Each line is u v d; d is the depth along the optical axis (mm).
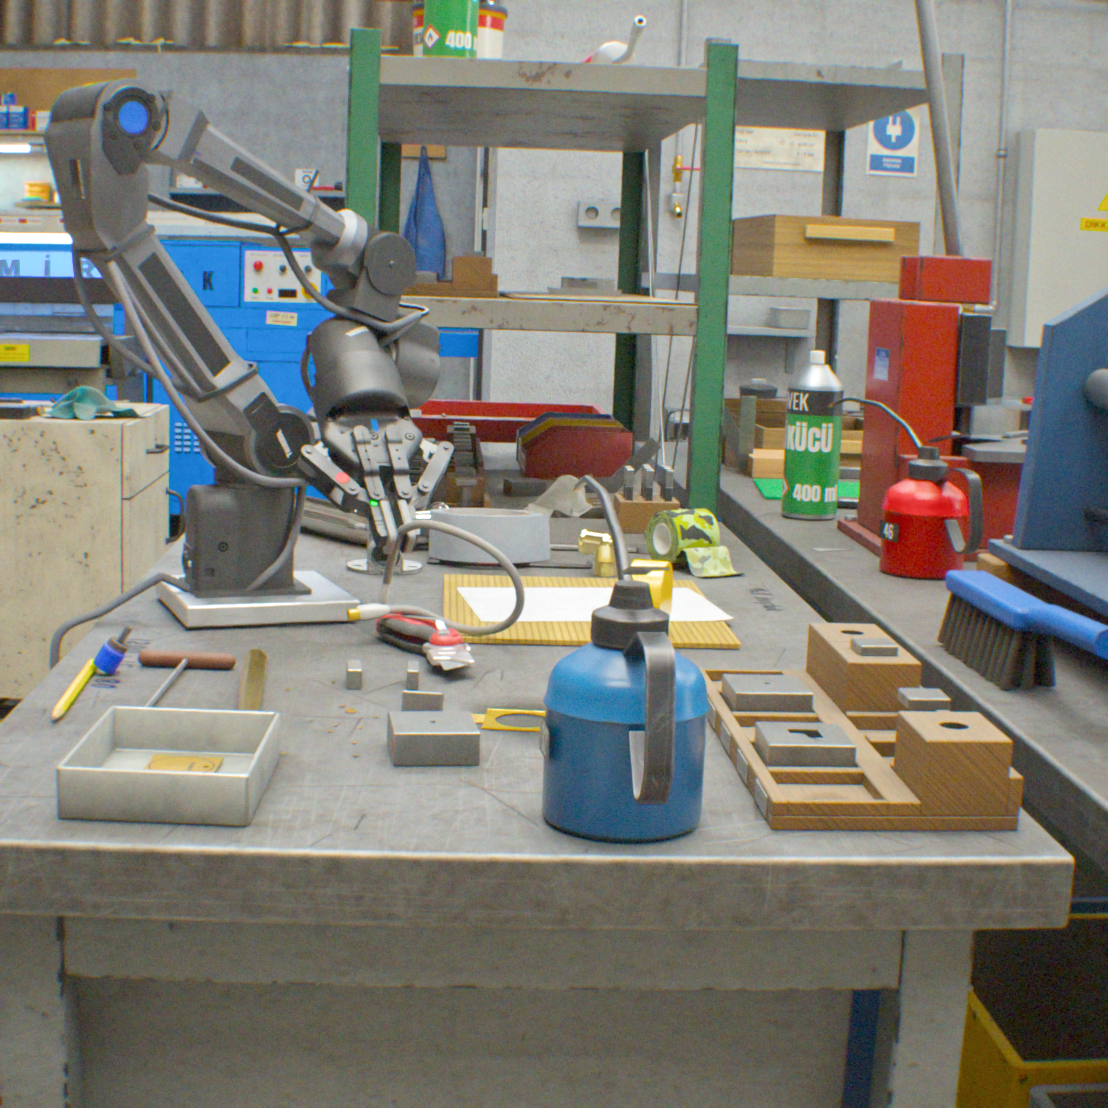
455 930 897
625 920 869
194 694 1156
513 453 3029
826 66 2617
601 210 4850
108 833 866
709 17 4830
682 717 880
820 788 964
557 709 890
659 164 3457
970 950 914
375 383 1397
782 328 4870
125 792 882
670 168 4893
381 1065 952
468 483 2187
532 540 1695
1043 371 1423
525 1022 952
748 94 2835
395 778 984
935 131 1856
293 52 8734
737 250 2992
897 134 4906
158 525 4270
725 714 1090
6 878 850
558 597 1519
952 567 1708
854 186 4926
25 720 1071
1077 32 4886
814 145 4900
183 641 1315
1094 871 1086
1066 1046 1778
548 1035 954
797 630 1439
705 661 1312
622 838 882
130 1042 942
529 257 4912
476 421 3114
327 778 979
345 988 943
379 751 1038
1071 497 1434
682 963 906
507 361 4956
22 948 887
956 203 1869
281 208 1381
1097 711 1190
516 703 1162
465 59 1993
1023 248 4858
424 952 898
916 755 929
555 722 895
